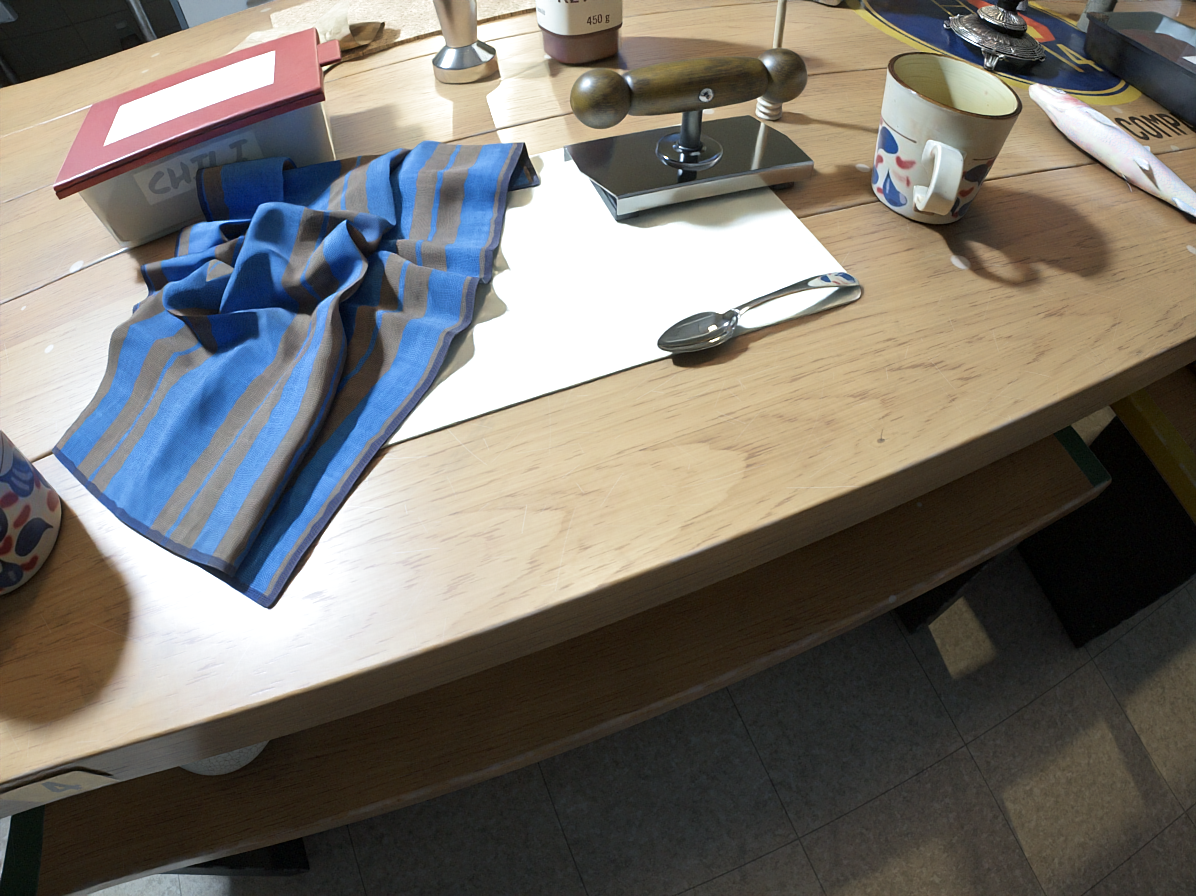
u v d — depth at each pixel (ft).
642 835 2.793
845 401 1.036
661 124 1.524
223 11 5.022
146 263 1.295
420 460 0.982
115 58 2.159
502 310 1.151
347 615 0.844
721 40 1.838
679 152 1.313
